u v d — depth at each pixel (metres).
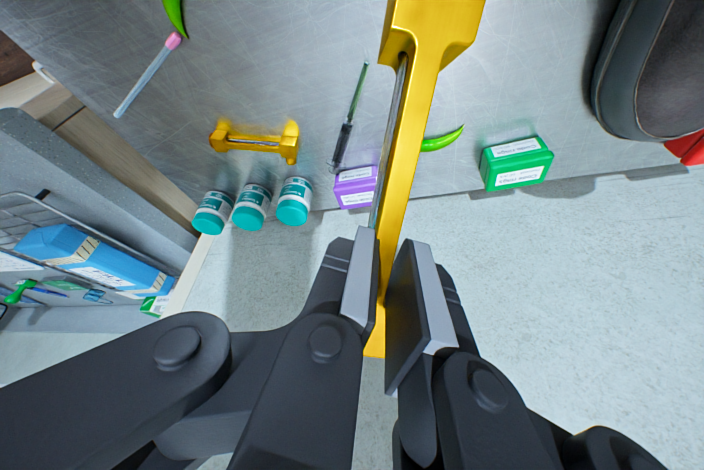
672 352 0.223
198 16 0.209
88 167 0.349
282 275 0.391
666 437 0.196
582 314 0.257
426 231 0.367
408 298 0.054
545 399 0.227
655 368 0.220
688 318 0.233
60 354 0.856
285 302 0.361
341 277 0.055
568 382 0.230
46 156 0.308
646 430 0.201
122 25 0.217
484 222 0.350
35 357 0.879
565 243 0.303
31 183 0.349
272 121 0.285
